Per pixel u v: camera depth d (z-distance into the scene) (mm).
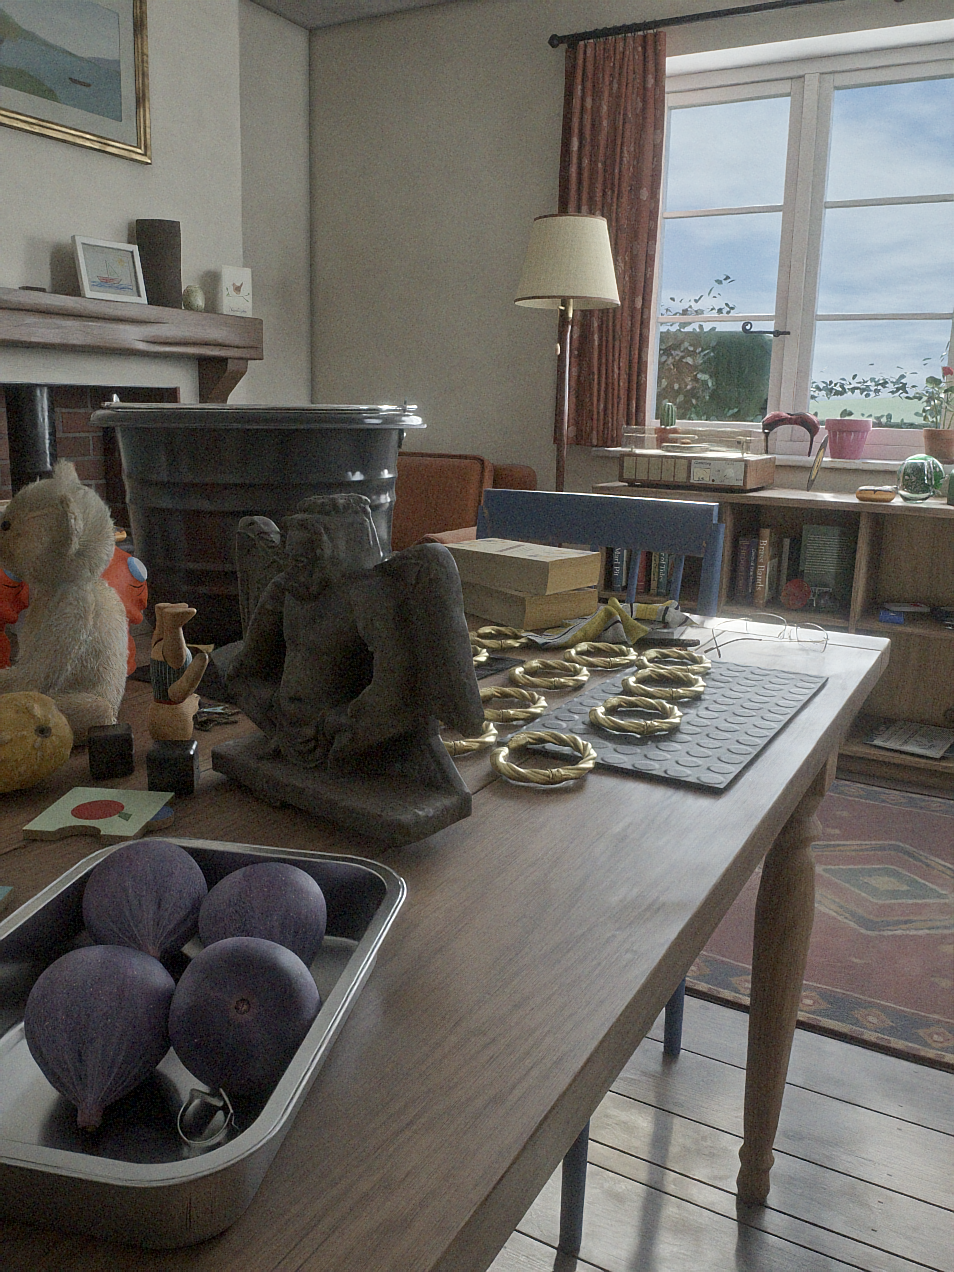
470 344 3672
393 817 558
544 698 856
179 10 2791
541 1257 1191
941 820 2521
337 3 3495
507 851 582
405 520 3500
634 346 3298
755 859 633
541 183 3422
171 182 2857
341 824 585
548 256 2967
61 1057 342
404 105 3623
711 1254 1199
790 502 2790
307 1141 346
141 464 1022
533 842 595
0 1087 367
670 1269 1176
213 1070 344
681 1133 1408
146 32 2677
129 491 1062
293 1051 351
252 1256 297
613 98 3179
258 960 359
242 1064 343
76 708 726
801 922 1173
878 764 2831
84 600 724
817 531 2973
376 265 3806
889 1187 1308
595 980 451
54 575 730
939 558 2990
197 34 2861
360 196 3785
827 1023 1663
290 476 999
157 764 641
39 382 2574
